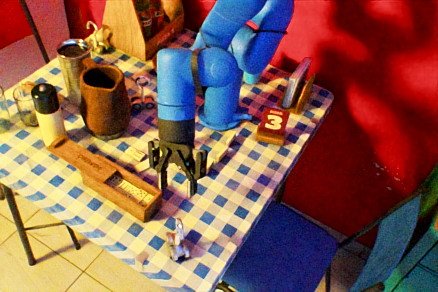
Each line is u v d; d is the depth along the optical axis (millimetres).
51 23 1779
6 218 1823
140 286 1680
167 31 1456
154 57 1366
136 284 1684
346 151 1543
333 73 1377
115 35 1406
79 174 1093
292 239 1360
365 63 1297
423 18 1133
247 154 1189
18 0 1524
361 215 1700
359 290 985
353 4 1208
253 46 990
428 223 1133
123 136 1191
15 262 1698
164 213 1040
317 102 1359
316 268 1302
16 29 1555
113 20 1367
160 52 828
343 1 1218
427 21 1132
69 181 1076
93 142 1166
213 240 1004
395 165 1467
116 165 1059
